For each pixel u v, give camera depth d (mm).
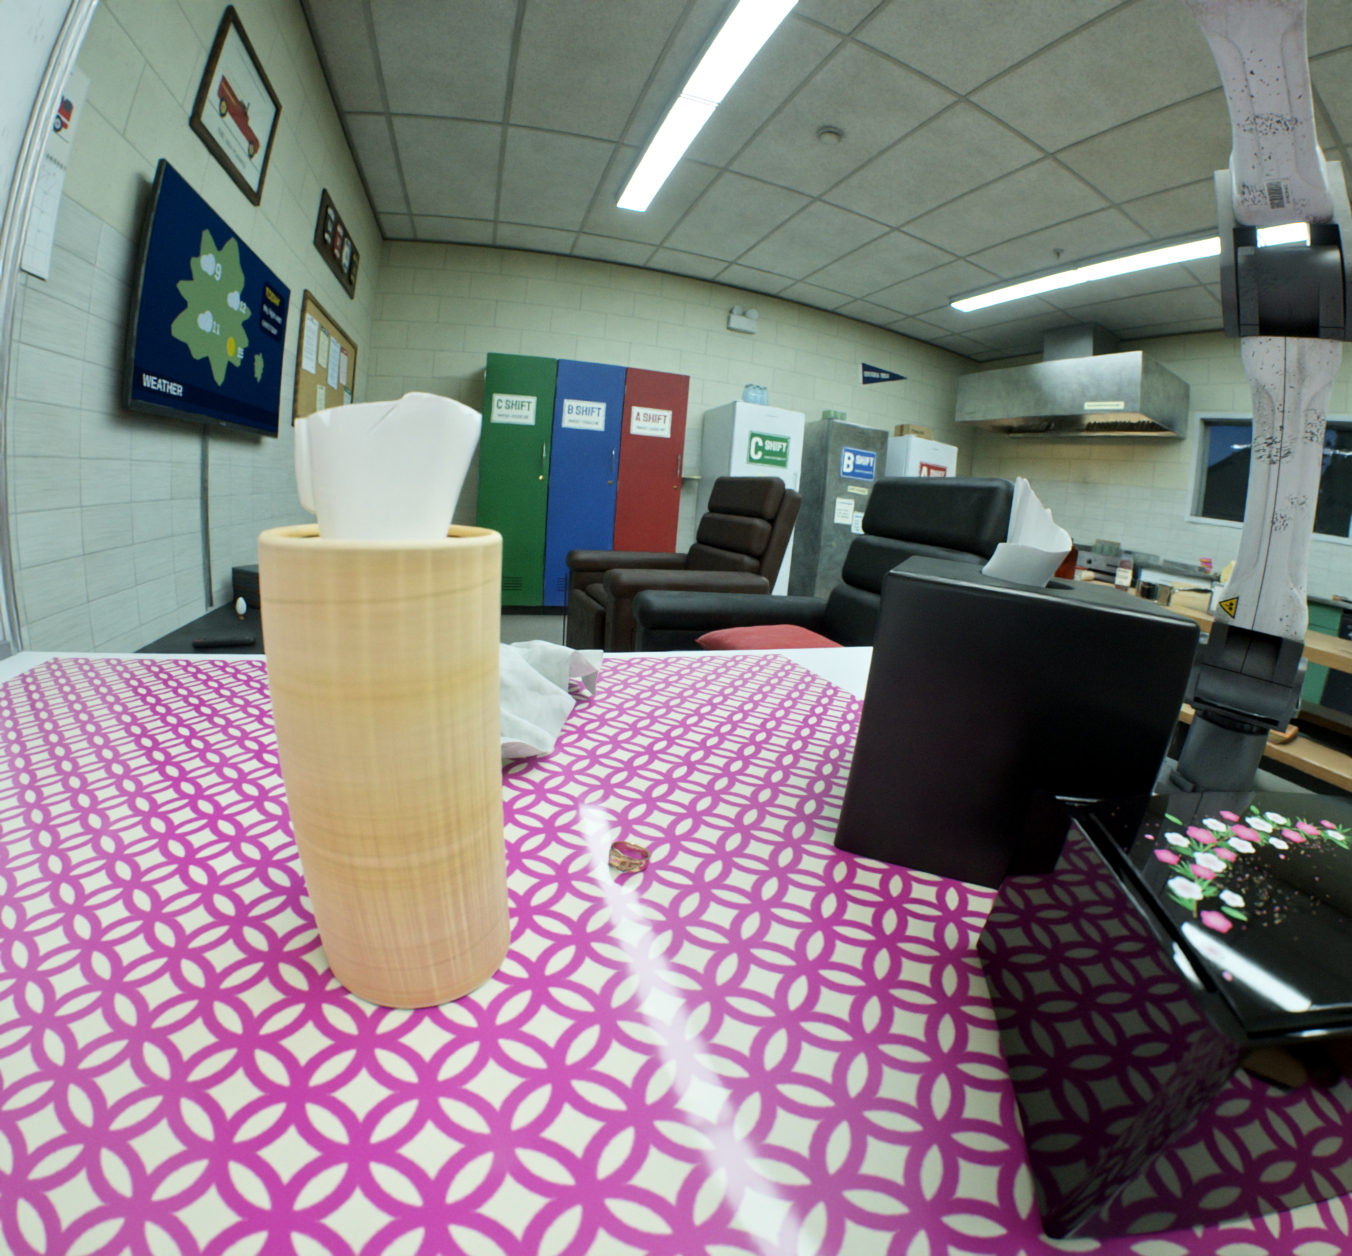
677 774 359
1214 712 312
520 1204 99
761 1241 93
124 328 914
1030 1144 107
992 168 2108
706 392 4556
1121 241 2373
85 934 140
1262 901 97
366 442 145
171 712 341
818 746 417
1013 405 4125
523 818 291
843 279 3949
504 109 2060
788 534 2521
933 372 5244
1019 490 292
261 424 1739
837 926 223
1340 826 124
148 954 144
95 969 128
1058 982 130
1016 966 160
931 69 1538
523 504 3841
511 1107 129
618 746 394
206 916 173
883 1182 108
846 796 278
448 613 143
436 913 155
